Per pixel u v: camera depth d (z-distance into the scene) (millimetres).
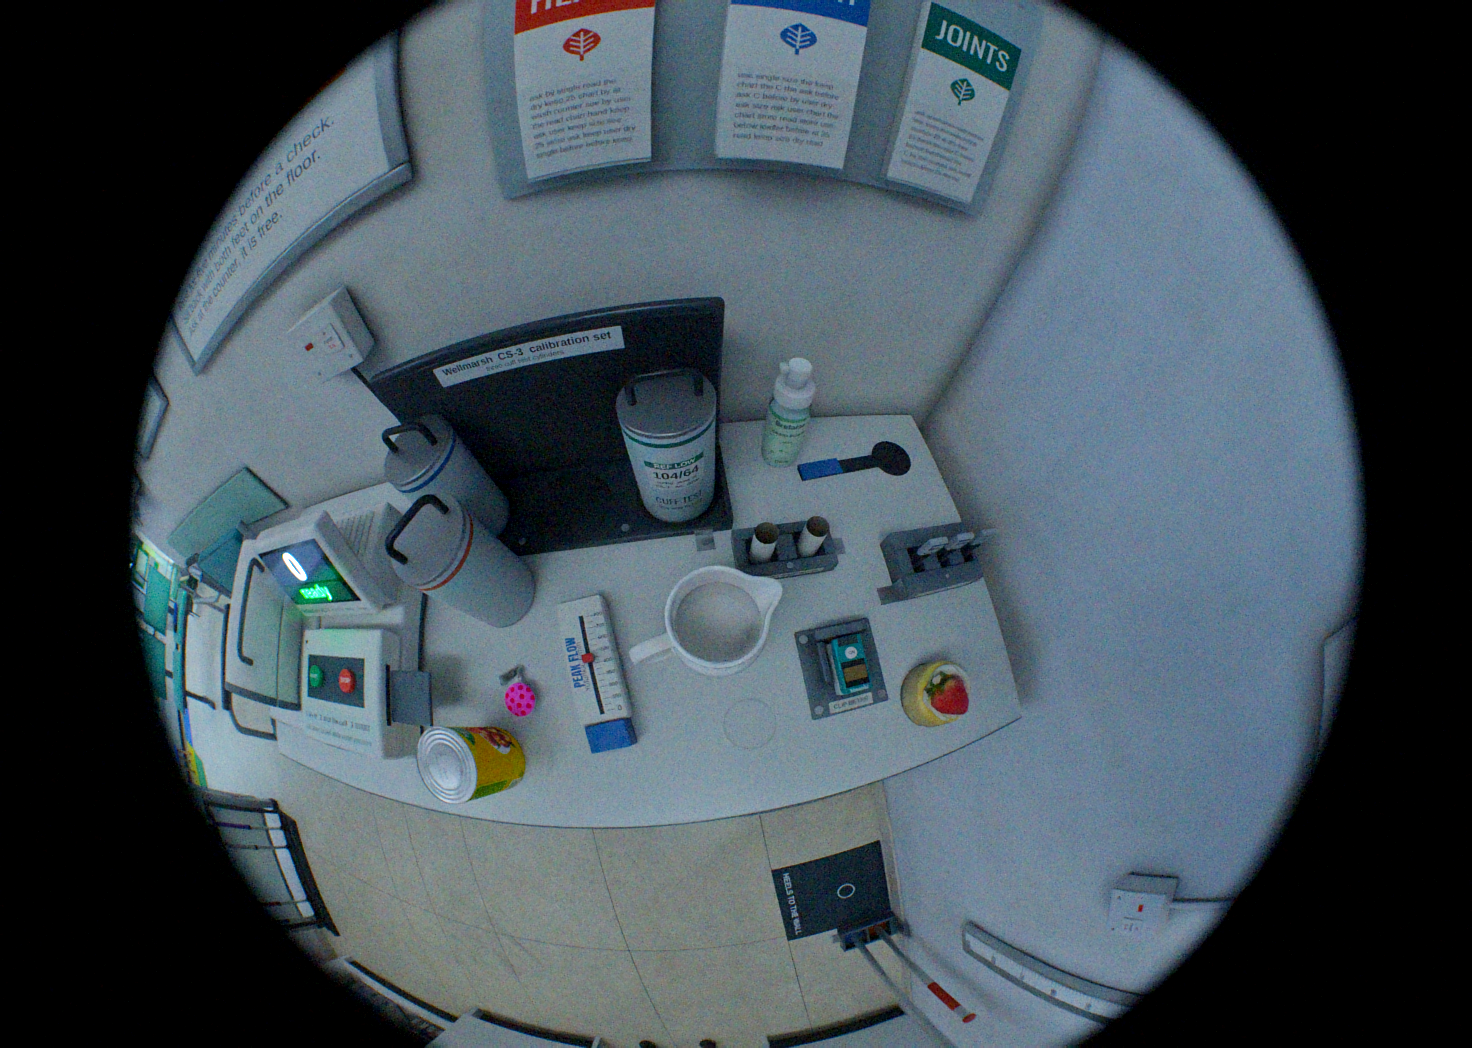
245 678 125
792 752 350
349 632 262
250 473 248
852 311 390
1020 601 433
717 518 451
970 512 529
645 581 421
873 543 467
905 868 712
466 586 276
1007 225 267
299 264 107
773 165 224
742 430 531
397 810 675
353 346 212
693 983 559
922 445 553
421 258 202
